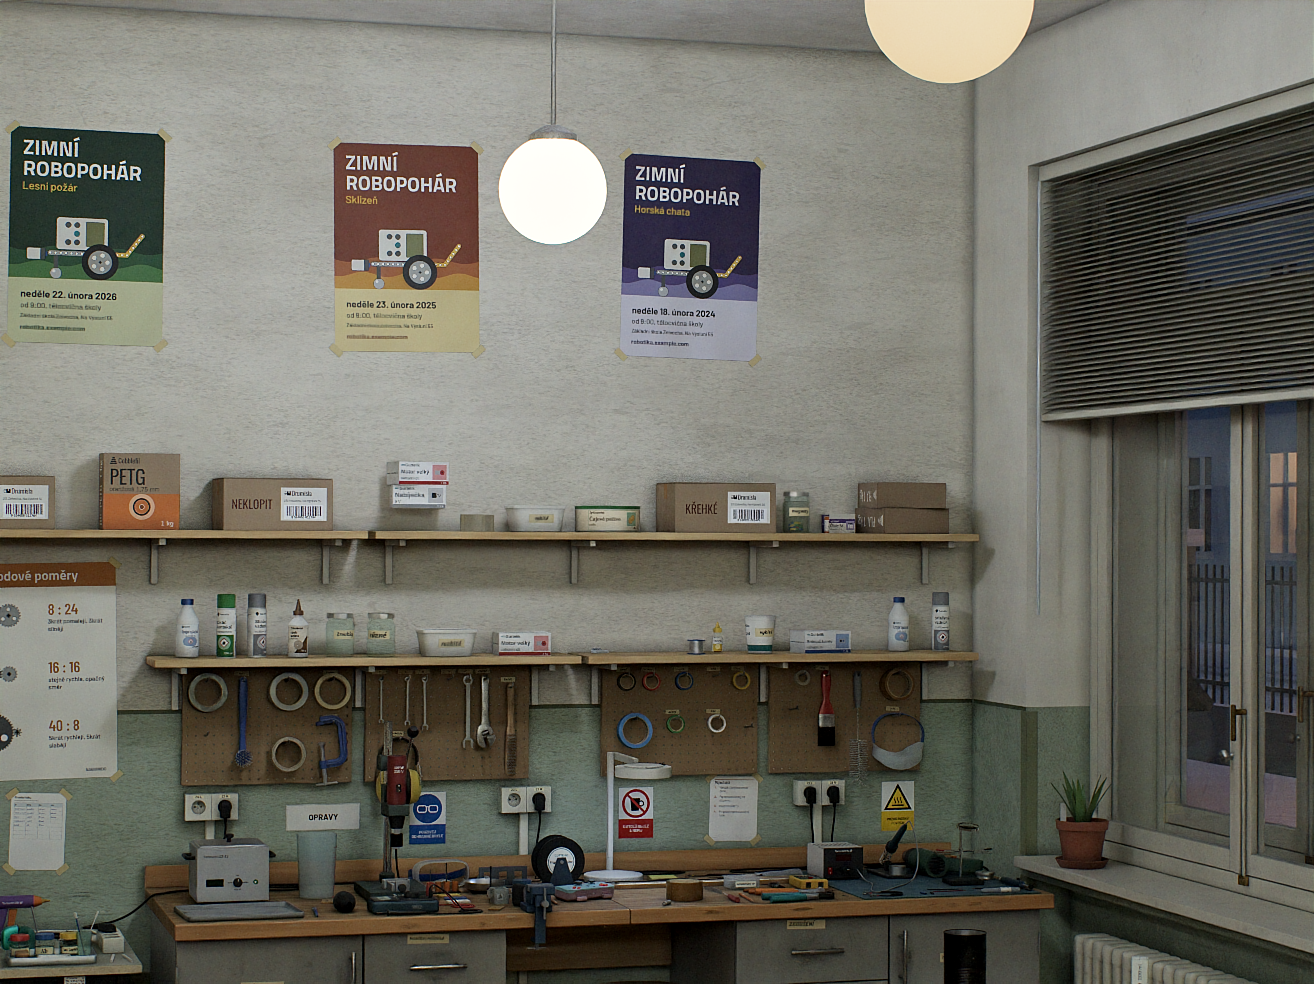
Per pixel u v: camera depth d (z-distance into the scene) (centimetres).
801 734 807.0
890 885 762.2
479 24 777.0
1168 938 730.6
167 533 733.8
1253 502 701.7
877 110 819.0
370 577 773.5
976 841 820.8
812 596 811.1
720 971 742.3
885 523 792.6
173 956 693.2
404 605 776.2
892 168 820.1
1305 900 673.6
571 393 790.9
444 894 737.2
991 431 812.7
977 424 822.9
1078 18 757.2
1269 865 690.8
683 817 798.8
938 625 808.9
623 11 756.5
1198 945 714.3
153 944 739.5
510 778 784.3
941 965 746.1
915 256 821.8
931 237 823.4
